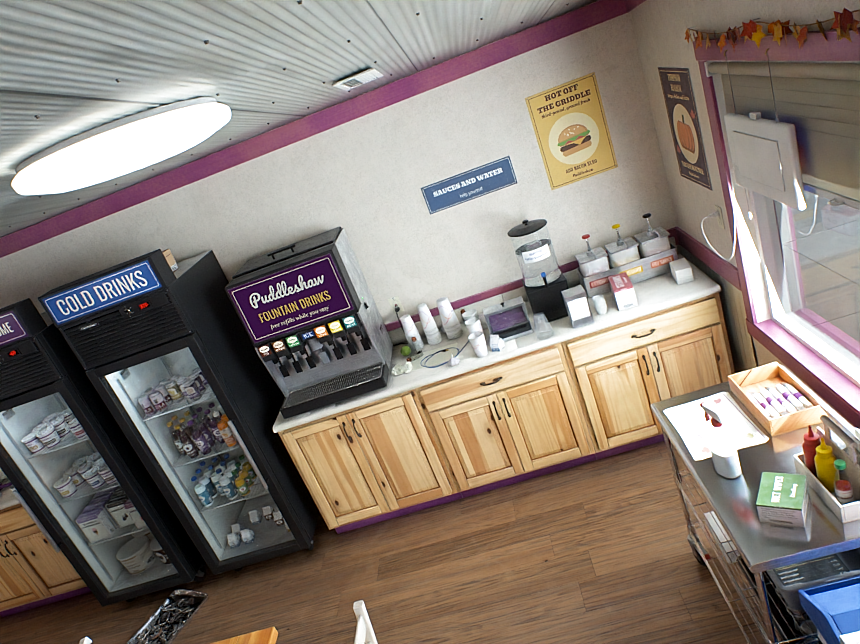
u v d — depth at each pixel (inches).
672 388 138.44
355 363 146.93
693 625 104.23
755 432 89.95
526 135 142.71
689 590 110.27
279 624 138.65
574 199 148.01
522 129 142.23
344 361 146.79
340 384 148.48
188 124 74.66
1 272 157.78
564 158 144.32
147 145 74.16
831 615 63.25
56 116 61.48
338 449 145.96
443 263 154.61
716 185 116.66
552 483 148.17
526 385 138.60
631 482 139.15
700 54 102.40
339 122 141.76
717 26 95.06
